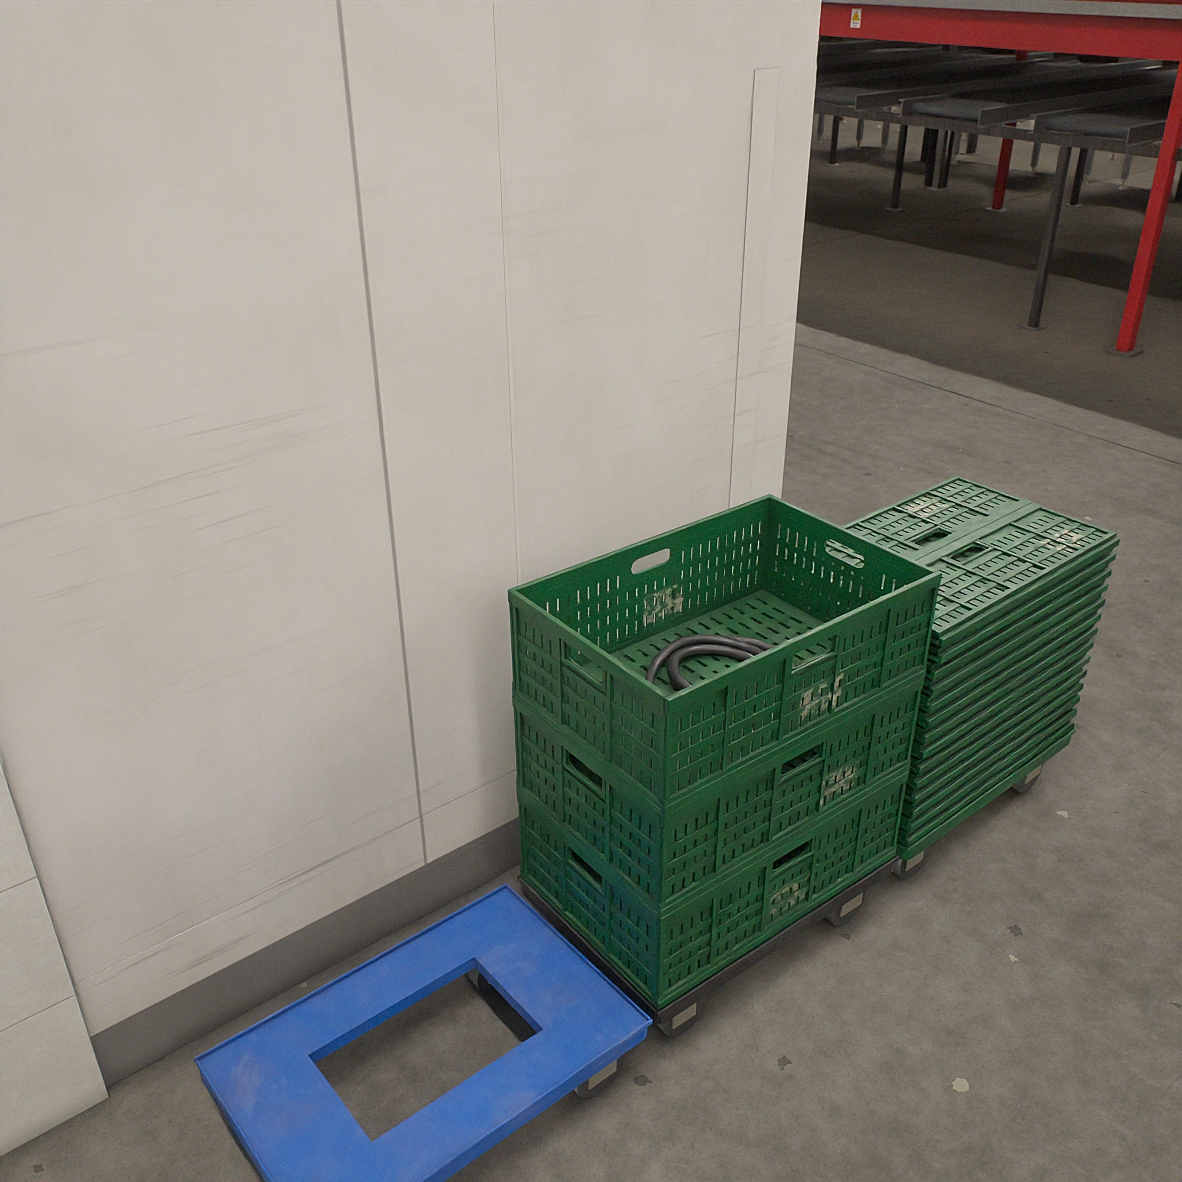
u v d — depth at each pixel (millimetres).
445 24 1628
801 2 2025
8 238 1385
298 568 1821
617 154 1902
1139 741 2810
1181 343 5523
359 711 2011
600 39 1797
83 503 1565
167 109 1442
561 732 1883
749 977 2181
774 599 2251
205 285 1556
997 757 2372
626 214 1961
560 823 1988
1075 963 2206
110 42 1373
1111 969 2193
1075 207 8258
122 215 1456
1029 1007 2117
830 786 1984
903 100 5790
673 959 1888
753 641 2088
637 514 2264
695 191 2039
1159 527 3819
